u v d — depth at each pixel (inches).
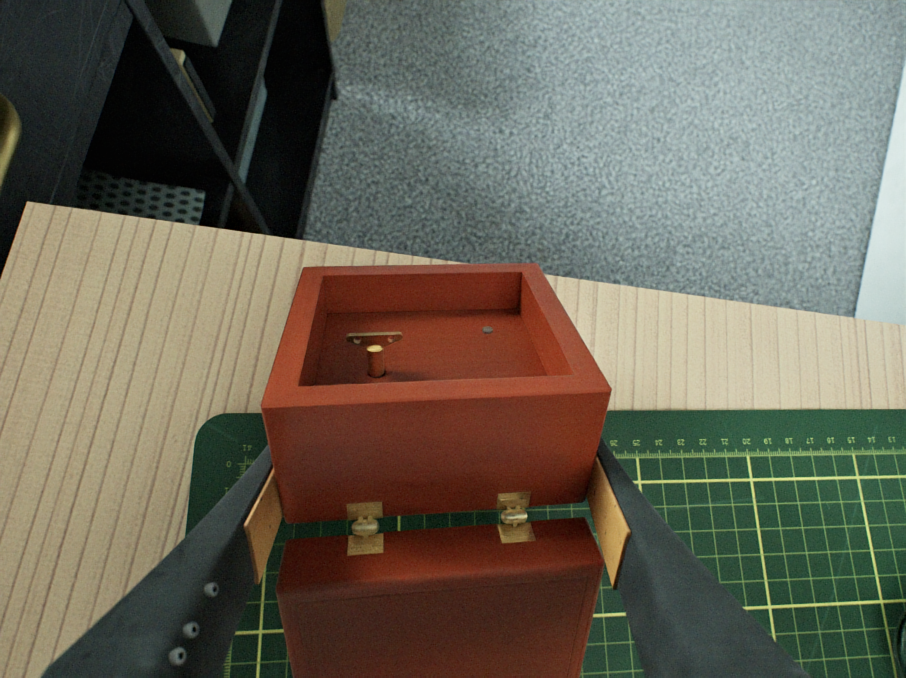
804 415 9.23
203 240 8.94
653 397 9.12
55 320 8.37
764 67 49.69
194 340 8.53
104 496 7.85
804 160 47.61
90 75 13.94
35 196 12.64
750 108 48.37
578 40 48.15
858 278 45.26
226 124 25.24
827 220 46.34
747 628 3.97
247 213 27.86
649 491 8.62
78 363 8.25
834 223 46.34
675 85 48.09
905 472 9.17
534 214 43.44
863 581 8.64
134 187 23.94
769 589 8.45
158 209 23.81
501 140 44.79
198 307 8.66
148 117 20.55
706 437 8.95
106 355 8.33
